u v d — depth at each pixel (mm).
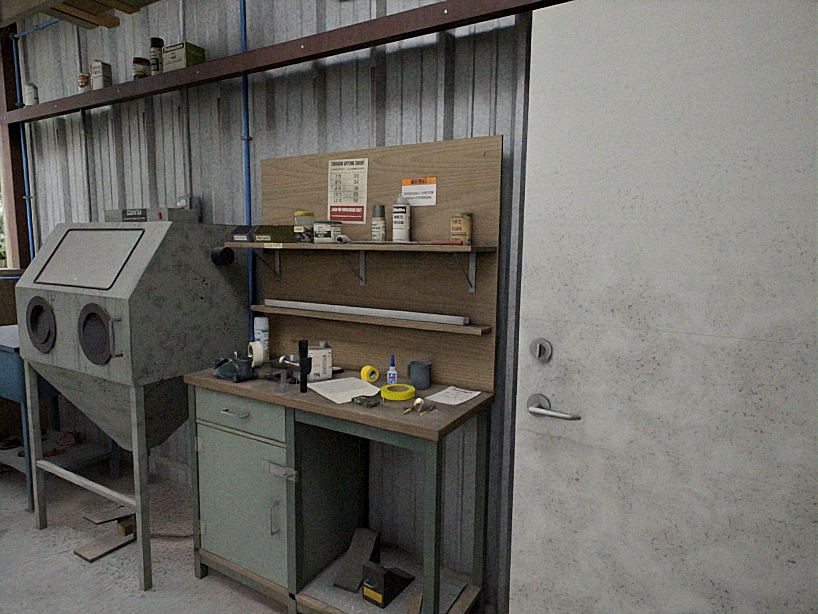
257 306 2312
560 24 1301
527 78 1740
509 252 1828
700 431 1216
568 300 1355
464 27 1859
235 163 2529
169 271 2077
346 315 2056
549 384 1404
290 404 1782
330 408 1689
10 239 3587
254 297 2552
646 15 1196
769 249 1111
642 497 1301
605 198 1281
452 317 1841
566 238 1342
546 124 1343
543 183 1361
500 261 1873
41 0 2179
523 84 1740
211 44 2533
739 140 1122
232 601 2042
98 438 3436
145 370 2019
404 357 2043
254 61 2091
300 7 2227
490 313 1836
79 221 3306
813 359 1088
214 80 2479
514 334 1842
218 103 2504
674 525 1266
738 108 1118
